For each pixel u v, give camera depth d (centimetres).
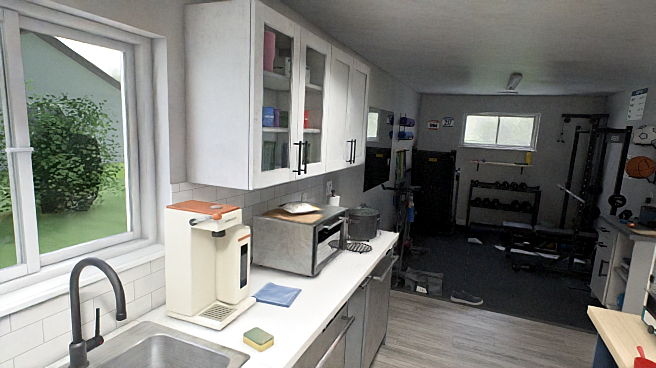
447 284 405.9
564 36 249.8
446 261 478.6
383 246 238.8
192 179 154.0
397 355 274.6
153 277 143.8
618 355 131.9
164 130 144.4
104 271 98.5
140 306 139.7
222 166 146.9
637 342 140.4
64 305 113.3
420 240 565.3
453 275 432.6
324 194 298.0
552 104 595.4
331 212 206.8
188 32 144.7
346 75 224.9
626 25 220.9
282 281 177.5
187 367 126.2
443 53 319.4
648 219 337.6
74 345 107.7
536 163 615.3
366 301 216.1
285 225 182.8
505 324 328.2
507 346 294.2
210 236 141.1
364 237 245.2
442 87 556.3
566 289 409.9
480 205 624.2
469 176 659.1
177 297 137.1
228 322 136.4
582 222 563.9
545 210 619.4
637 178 385.0
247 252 149.0
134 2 124.5
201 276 138.6
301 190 256.2
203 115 147.3
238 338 128.9
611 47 273.9
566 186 513.8
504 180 637.7
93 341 112.8
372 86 387.2
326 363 161.8
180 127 149.0
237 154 143.3
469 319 333.5
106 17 116.2
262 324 138.7
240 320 140.7
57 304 111.4
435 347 287.3
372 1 198.9
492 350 287.6
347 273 191.3
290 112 164.9
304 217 191.4
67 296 113.8
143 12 128.0
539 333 316.4
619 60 316.5
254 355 120.0
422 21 230.3
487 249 537.9
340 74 215.8
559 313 352.8
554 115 596.4
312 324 140.4
